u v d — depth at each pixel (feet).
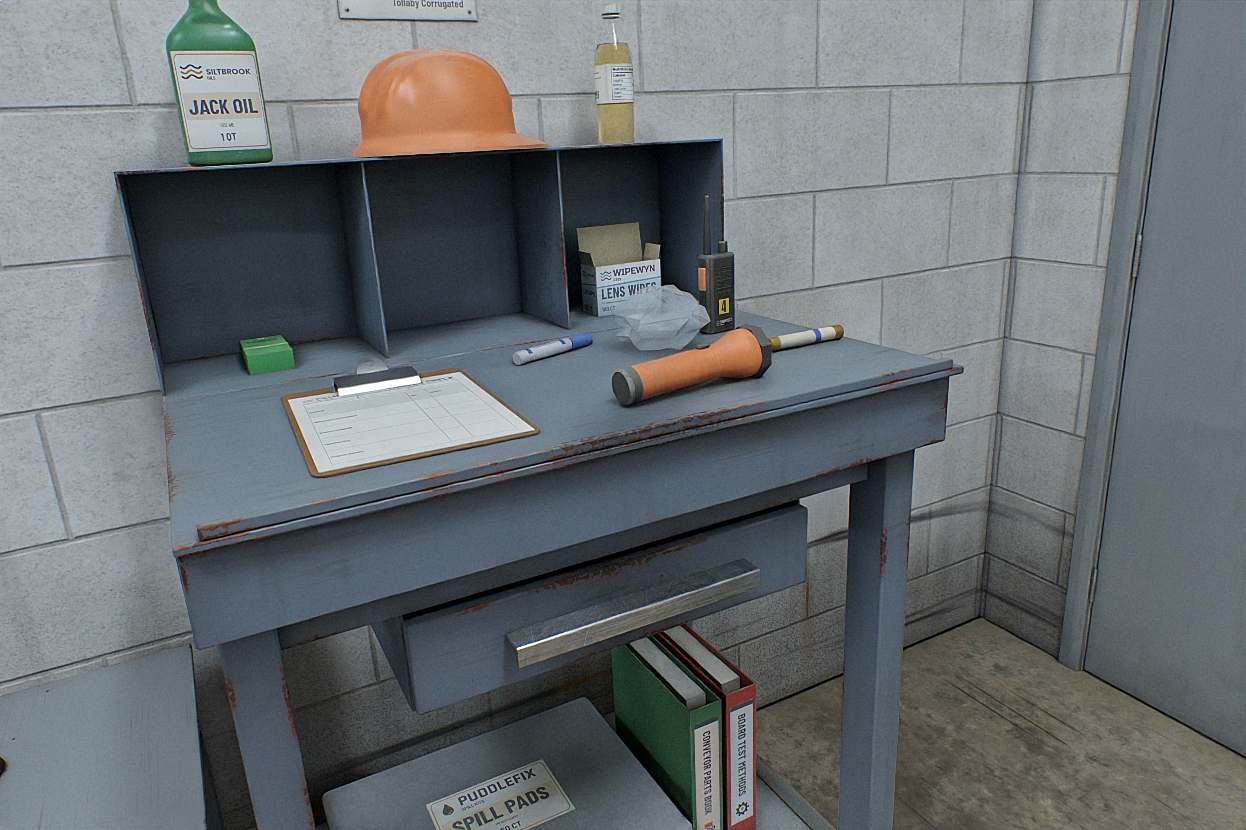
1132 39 5.774
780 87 5.469
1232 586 5.869
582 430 2.892
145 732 3.728
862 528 3.827
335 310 4.490
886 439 3.403
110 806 3.308
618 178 5.074
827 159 5.786
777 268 5.812
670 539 4.016
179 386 3.731
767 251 5.737
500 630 2.959
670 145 5.015
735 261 5.634
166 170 3.396
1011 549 7.443
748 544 3.412
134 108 3.869
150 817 3.242
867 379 3.181
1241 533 5.753
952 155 6.321
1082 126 6.191
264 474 2.642
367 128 3.836
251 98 3.708
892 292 6.373
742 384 3.324
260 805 2.644
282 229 4.273
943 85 6.113
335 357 4.113
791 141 5.611
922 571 7.344
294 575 2.400
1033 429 7.024
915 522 7.142
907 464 3.669
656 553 3.205
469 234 4.730
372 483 2.525
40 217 3.803
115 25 3.762
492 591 3.631
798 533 3.529
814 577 6.727
